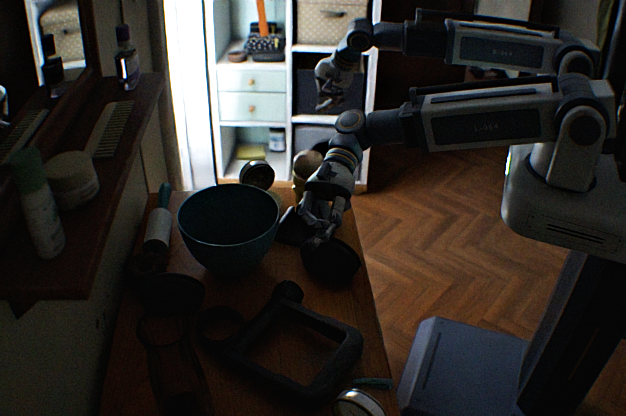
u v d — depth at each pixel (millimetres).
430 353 1643
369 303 940
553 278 2305
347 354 791
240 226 1042
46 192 451
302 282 978
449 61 1127
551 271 2343
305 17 2217
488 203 2763
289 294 885
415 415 1484
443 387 1538
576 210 840
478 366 1599
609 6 1917
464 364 1607
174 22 2194
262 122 2522
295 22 2396
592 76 1082
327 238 908
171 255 1027
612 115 797
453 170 3013
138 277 920
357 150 982
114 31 956
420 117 920
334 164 958
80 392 730
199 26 2233
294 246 1056
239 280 978
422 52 1134
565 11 3137
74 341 730
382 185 2865
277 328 889
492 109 869
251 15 2554
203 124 2545
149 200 1171
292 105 2525
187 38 2262
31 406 553
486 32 1075
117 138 659
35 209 439
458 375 1573
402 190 2833
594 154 808
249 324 843
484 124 889
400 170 2992
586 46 1052
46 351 622
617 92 931
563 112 808
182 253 1032
